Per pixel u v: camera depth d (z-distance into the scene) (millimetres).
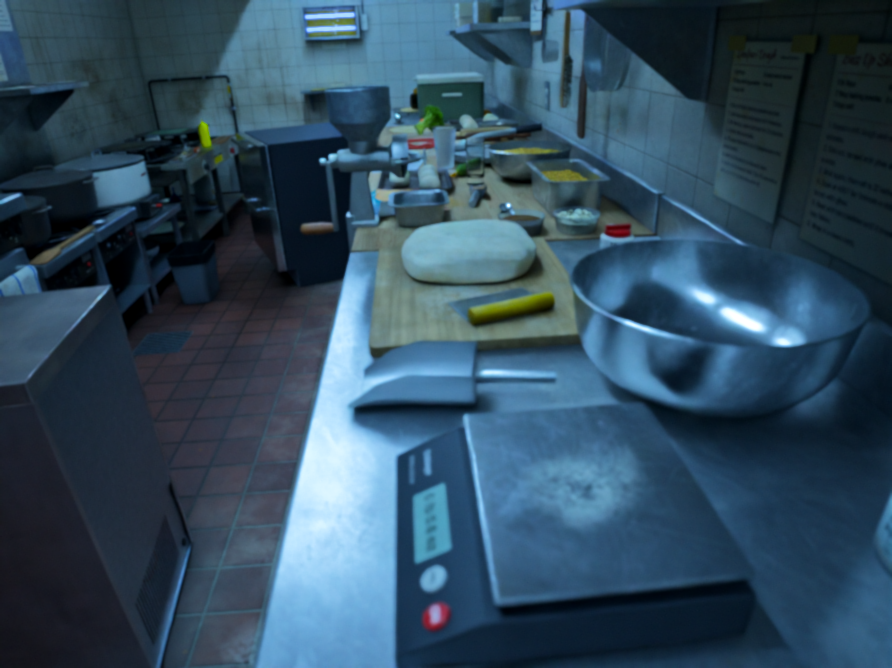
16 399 988
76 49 3970
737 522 578
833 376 658
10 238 2121
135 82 4873
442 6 4963
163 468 1596
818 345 595
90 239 2683
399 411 778
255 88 5136
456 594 457
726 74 1087
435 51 5120
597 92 1844
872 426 708
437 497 562
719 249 898
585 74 1622
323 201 3498
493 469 550
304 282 3638
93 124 4171
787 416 735
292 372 2702
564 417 621
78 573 1175
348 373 872
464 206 1724
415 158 1479
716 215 1169
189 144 4436
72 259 2527
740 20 1024
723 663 445
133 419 1431
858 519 572
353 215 1563
